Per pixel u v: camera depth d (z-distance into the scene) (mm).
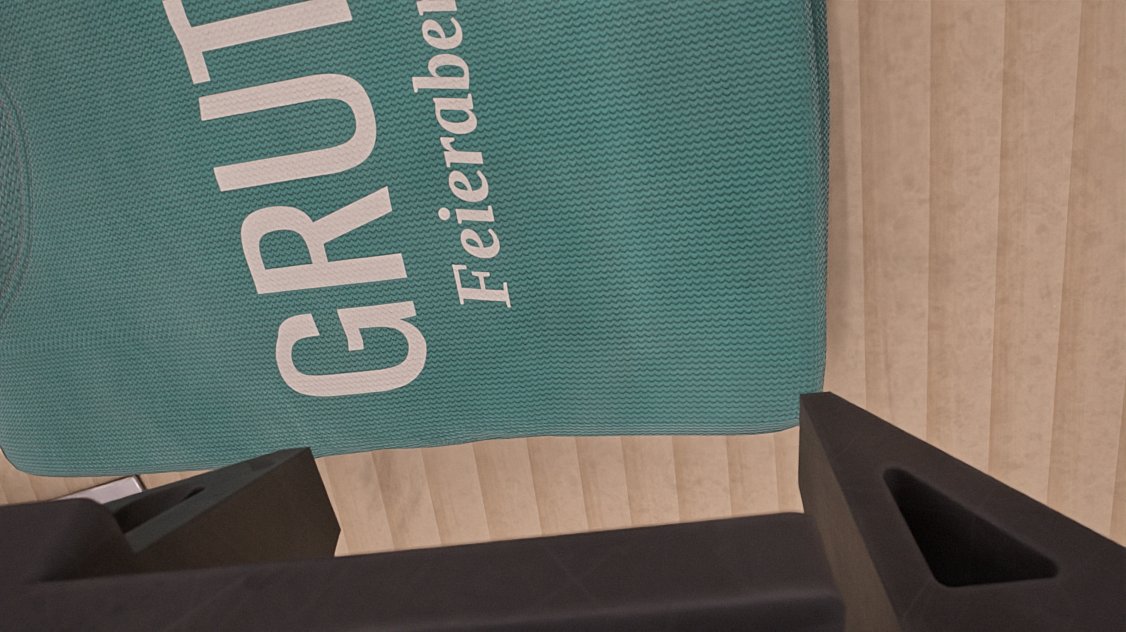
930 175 250
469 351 266
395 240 259
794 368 242
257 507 95
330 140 255
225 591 57
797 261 233
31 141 278
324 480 347
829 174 257
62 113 271
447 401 271
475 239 253
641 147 234
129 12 252
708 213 233
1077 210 244
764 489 301
